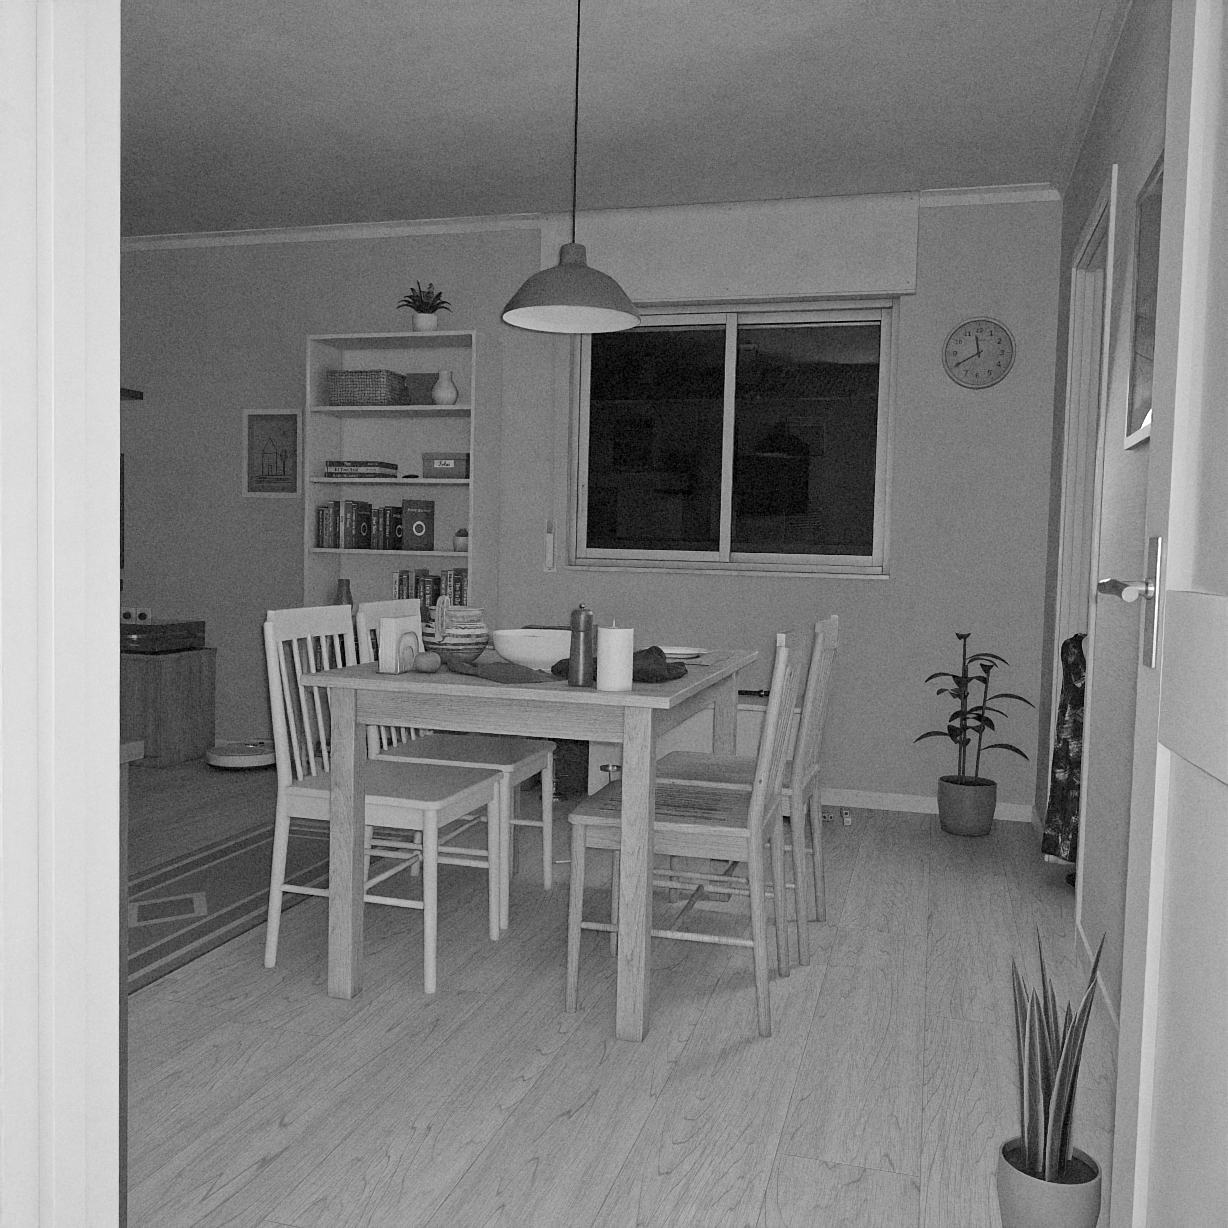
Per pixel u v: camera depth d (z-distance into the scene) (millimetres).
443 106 3808
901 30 3173
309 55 3435
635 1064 2343
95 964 752
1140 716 1356
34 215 677
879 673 4734
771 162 4274
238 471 5520
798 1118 2136
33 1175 706
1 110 650
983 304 4557
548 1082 2255
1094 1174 1744
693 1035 2490
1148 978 1293
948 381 4607
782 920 2838
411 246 5219
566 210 4949
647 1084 2257
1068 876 3748
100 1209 766
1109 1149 2053
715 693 3158
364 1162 1947
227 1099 2154
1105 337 3021
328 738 5236
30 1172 704
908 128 3899
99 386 734
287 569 5471
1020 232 4507
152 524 5667
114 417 749
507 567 5163
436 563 5214
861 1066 2360
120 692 5217
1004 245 4525
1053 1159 1715
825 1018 2599
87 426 725
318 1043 2403
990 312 4551
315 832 4123
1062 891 3642
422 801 2663
